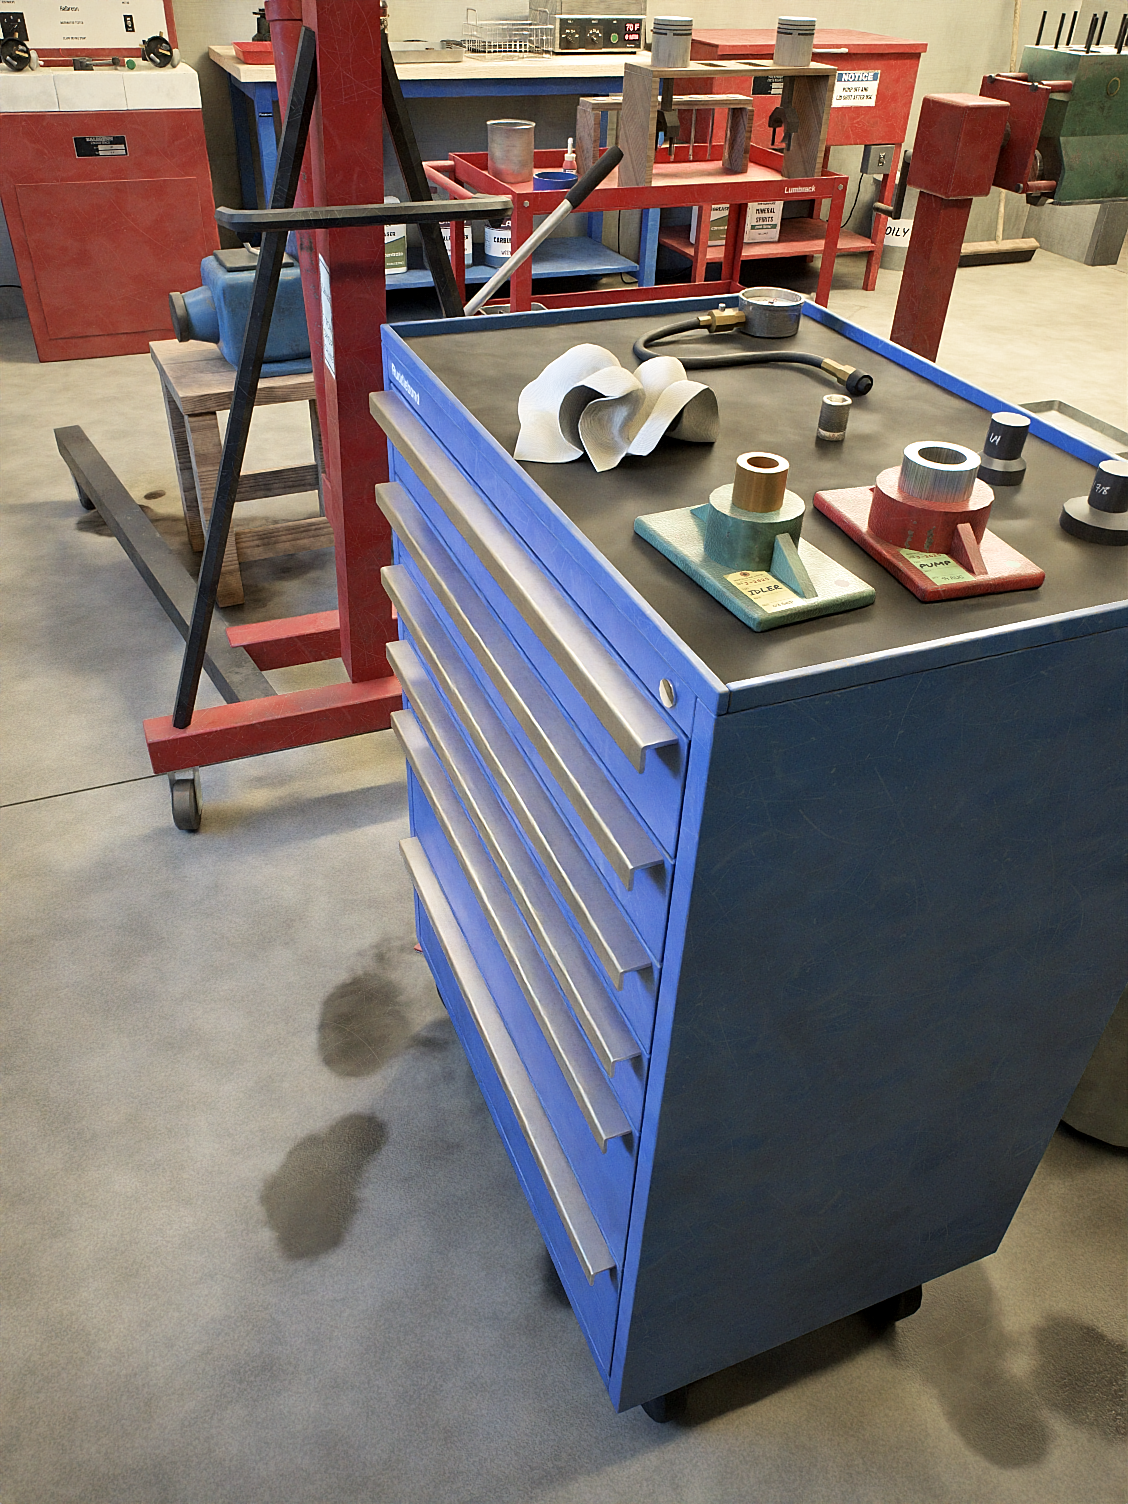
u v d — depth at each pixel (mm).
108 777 2119
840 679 633
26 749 2180
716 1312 1058
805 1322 1157
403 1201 1450
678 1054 786
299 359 2484
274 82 3690
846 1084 903
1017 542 787
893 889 772
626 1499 1187
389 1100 1571
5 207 3630
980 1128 1049
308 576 2764
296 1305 1339
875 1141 981
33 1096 1559
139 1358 1286
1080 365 4258
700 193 2489
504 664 894
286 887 1900
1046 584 739
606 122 4660
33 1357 1283
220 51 3929
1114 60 2834
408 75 3770
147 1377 1270
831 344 1134
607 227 4991
